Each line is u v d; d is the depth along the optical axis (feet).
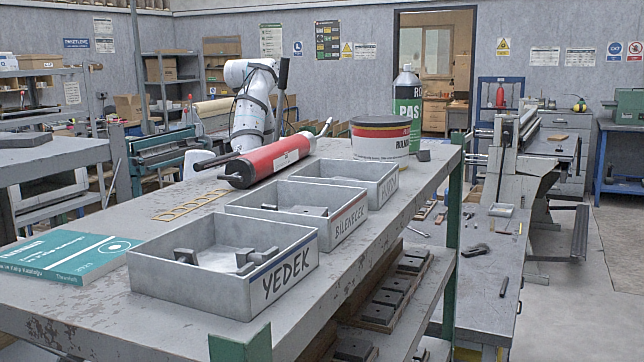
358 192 2.336
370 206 2.460
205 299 1.518
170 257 1.827
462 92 26.641
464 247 6.448
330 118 4.279
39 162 2.429
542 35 17.782
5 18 16.799
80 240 2.043
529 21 17.845
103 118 20.459
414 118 3.672
